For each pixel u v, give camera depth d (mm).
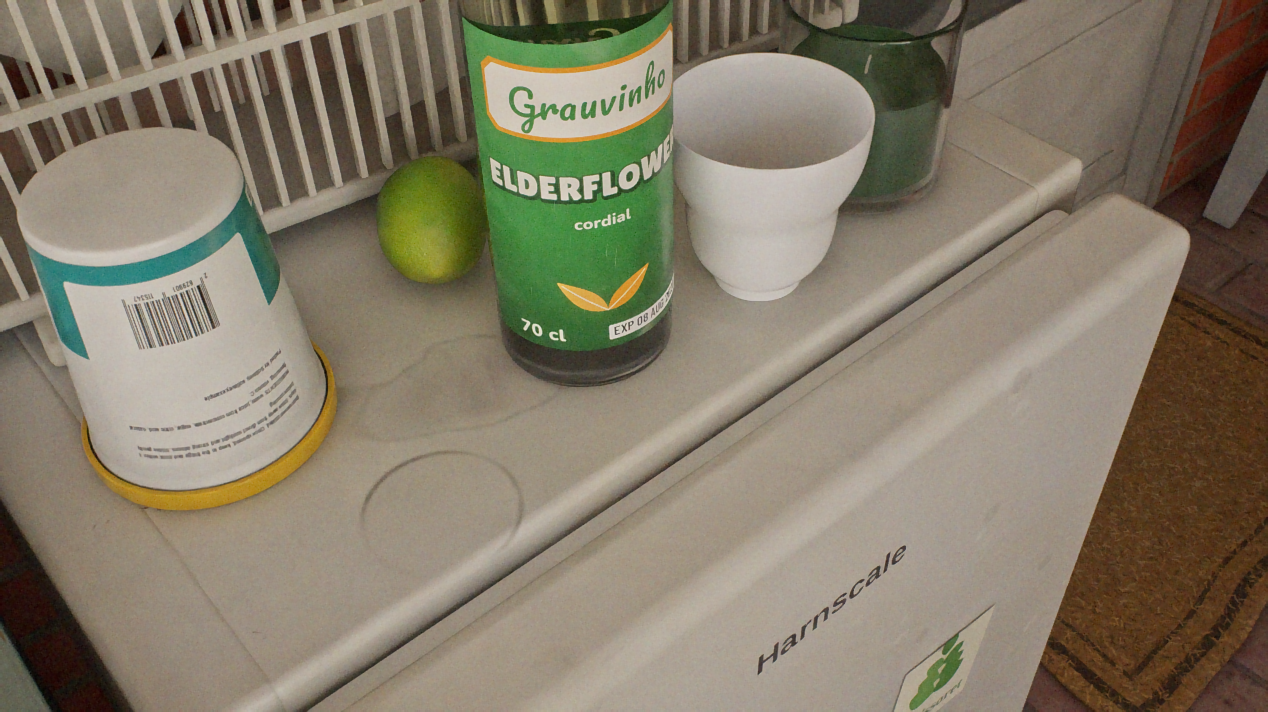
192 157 426
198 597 431
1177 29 1659
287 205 552
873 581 528
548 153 418
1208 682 1338
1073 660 1354
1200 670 1341
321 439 479
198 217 402
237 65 686
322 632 420
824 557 478
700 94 520
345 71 529
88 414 449
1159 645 1366
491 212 454
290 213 554
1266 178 1987
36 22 492
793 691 534
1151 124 1769
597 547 449
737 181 466
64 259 393
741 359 510
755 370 505
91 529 454
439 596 436
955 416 497
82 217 403
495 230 459
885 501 489
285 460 464
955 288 562
